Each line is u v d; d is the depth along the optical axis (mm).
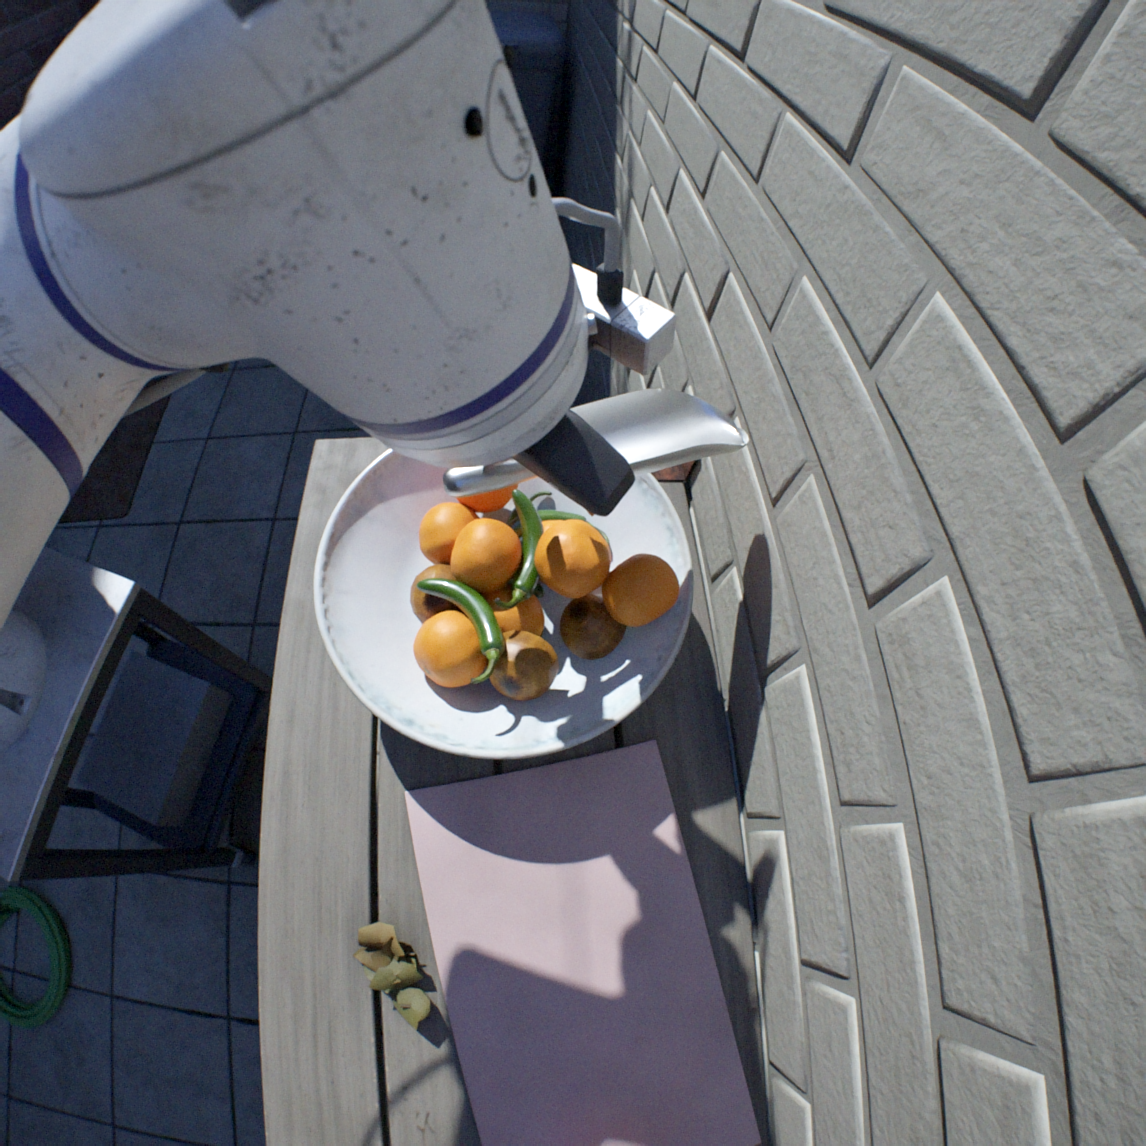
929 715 225
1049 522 160
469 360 138
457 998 338
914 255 220
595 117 1050
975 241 178
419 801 409
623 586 395
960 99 165
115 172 58
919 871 219
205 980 833
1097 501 139
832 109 255
